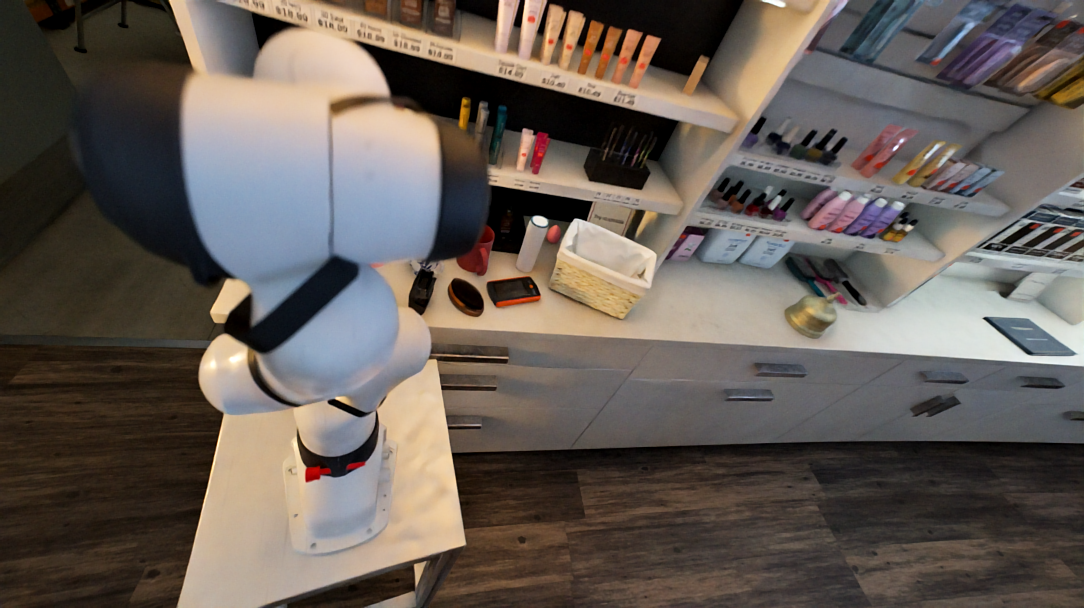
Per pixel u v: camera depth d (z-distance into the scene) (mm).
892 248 1310
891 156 1117
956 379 1557
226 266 245
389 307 302
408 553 693
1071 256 1525
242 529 656
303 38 297
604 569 1470
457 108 1009
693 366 1268
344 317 275
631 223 1321
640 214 1273
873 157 1110
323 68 295
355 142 239
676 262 1345
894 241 1323
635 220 1299
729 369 1318
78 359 1465
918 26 1015
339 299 276
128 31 2892
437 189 265
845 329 1358
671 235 1109
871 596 1693
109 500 1241
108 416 1375
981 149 1331
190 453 1361
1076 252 1516
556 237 1206
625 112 1078
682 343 1110
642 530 1599
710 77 1013
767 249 1402
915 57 1070
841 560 1756
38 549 1151
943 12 1002
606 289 1027
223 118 213
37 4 2561
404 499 745
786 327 1275
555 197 1245
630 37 775
